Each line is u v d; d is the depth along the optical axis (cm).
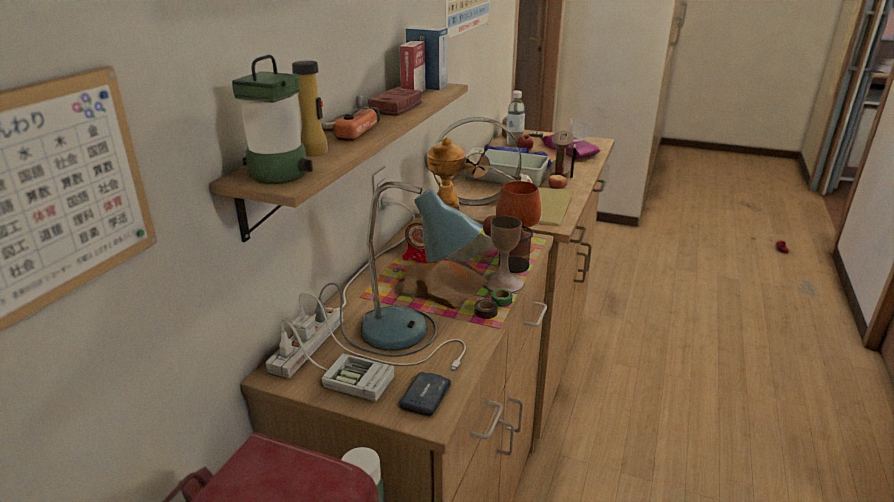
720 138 515.8
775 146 502.7
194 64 95.3
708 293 318.6
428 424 110.3
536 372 198.2
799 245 365.8
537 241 173.7
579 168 226.1
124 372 92.7
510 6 249.2
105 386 89.8
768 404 244.7
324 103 131.9
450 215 115.4
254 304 120.6
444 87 162.8
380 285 152.8
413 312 138.1
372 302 146.1
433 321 138.1
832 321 295.7
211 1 96.4
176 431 105.8
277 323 129.4
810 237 375.1
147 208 89.6
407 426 109.9
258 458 89.1
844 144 420.5
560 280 198.6
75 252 79.6
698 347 277.9
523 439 196.6
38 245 74.7
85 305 84.3
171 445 105.2
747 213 406.7
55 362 81.4
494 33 235.4
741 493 206.5
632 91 355.0
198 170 100.1
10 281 72.2
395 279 155.3
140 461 99.0
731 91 497.1
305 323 126.4
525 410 190.2
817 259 350.5
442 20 185.2
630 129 364.9
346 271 154.6
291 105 99.2
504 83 260.2
